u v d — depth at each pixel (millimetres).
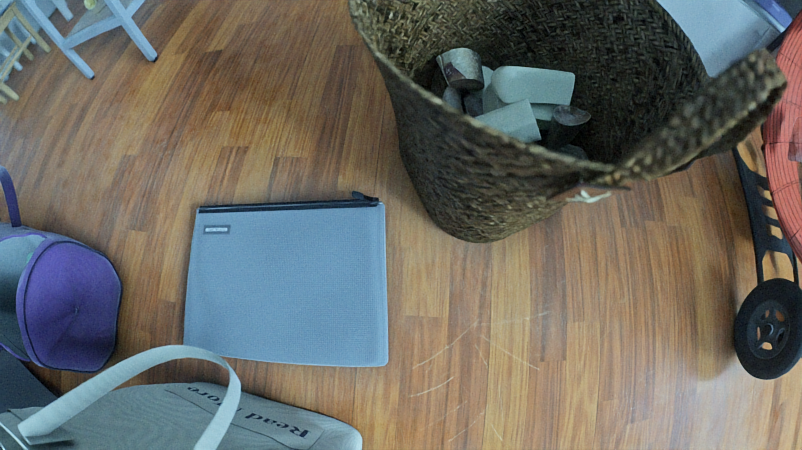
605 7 332
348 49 665
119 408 208
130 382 402
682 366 388
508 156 201
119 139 609
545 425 382
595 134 436
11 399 201
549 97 441
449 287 470
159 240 507
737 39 395
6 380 235
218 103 623
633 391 385
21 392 247
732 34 391
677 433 338
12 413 87
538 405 395
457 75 442
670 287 446
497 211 336
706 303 426
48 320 270
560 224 501
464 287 469
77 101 698
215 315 425
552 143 441
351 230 472
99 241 508
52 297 285
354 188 534
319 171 548
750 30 351
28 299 239
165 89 659
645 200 512
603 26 351
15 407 193
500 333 441
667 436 340
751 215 430
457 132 213
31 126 697
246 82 642
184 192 543
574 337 431
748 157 550
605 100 398
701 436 322
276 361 402
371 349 408
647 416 363
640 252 475
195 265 456
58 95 737
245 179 548
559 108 437
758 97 82
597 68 391
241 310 428
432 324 450
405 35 406
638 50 315
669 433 342
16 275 411
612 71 368
